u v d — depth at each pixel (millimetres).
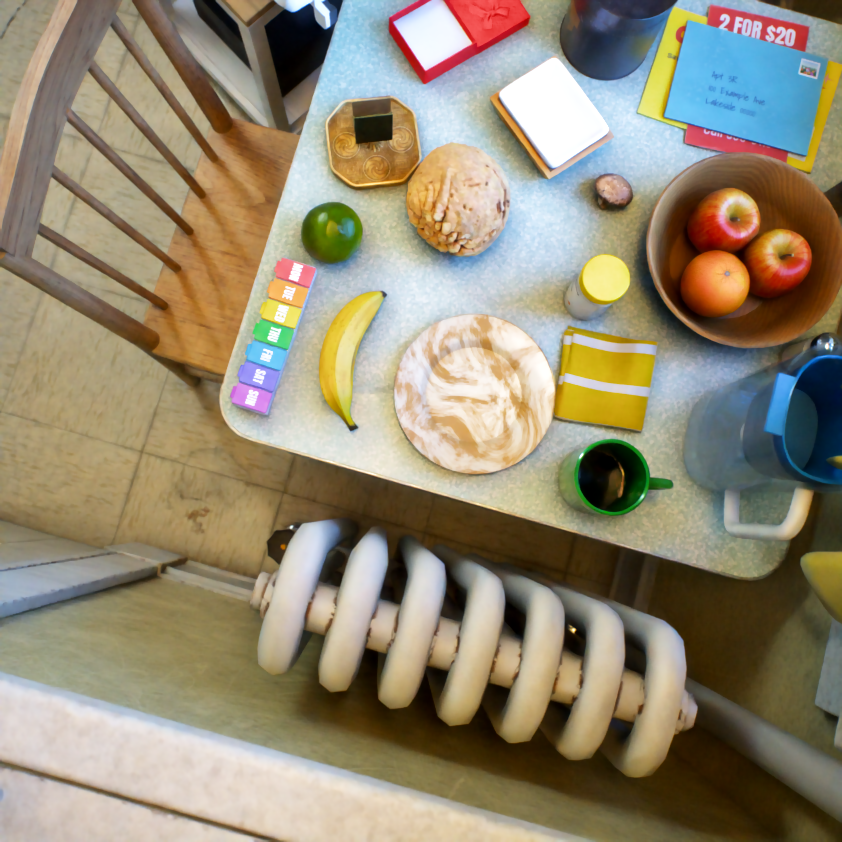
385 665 785
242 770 529
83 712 531
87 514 1674
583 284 893
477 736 961
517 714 774
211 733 548
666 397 978
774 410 735
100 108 1780
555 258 995
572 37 988
